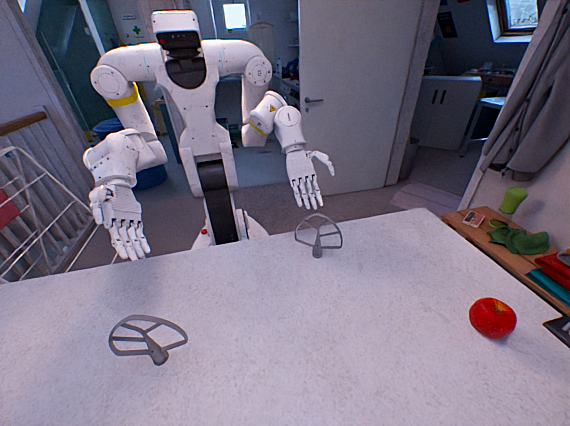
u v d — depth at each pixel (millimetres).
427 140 3397
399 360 479
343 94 1947
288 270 687
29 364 506
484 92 4570
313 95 1911
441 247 731
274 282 655
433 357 480
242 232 1315
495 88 5060
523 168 1118
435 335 516
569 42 885
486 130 3393
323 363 482
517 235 1135
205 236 1459
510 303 567
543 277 973
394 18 1715
